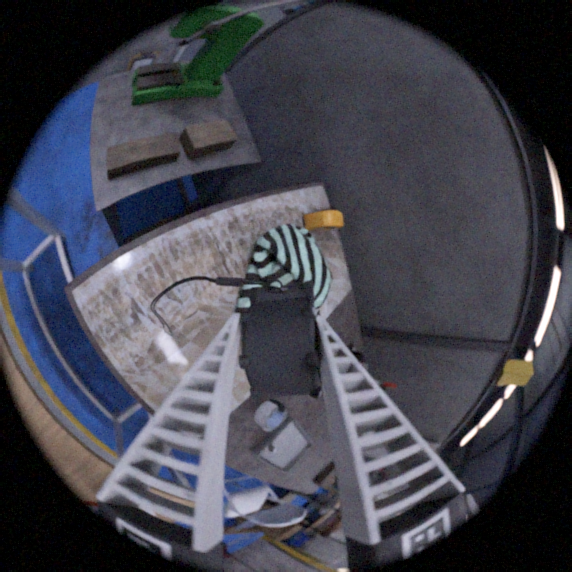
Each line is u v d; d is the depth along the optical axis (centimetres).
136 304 18.6
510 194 13.5
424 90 14.1
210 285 25.9
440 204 29.2
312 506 212.0
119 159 18.5
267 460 33.6
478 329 32.3
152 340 20.0
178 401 5.4
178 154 27.6
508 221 16.9
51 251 37.1
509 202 14.7
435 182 27.4
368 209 42.6
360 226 46.6
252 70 31.6
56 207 34.2
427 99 15.5
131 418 68.0
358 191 41.7
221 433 5.1
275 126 43.8
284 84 32.1
